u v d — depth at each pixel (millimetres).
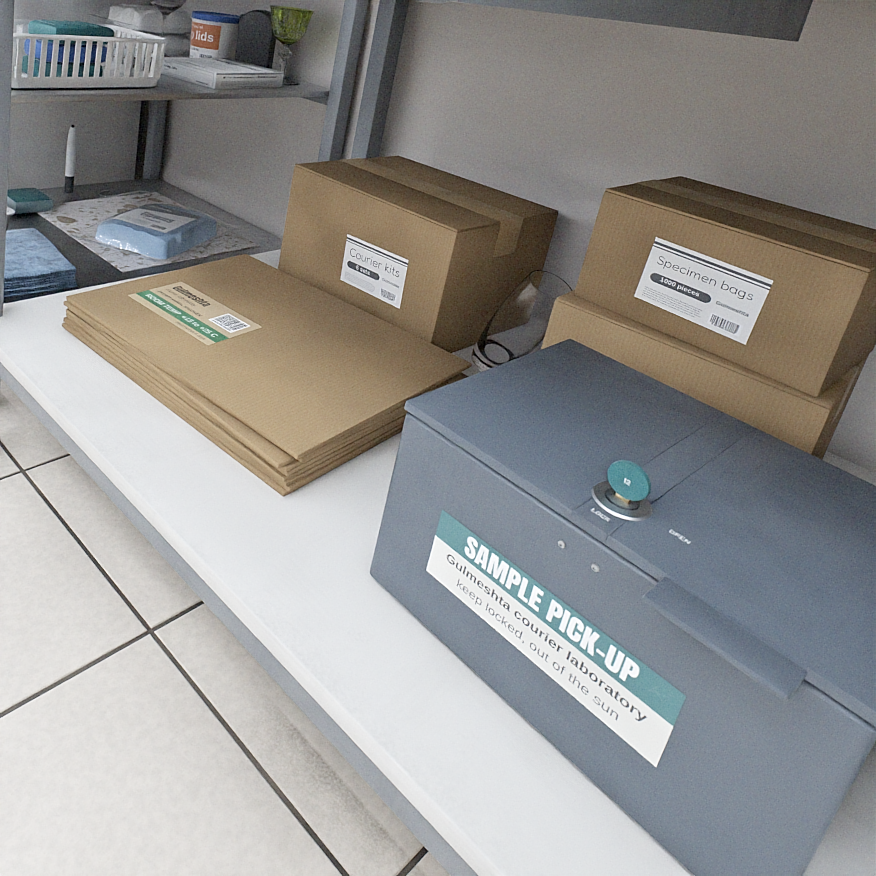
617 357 782
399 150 1306
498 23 1141
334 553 613
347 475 711
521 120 1130
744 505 474
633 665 426
